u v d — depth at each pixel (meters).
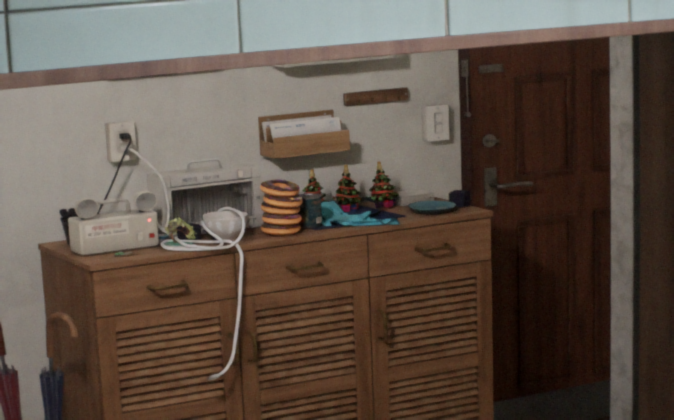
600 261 6.252
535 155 6.039
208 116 5.456
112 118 5.312
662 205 1.558
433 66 5.789
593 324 6.292
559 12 1.357
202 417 5.220
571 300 6.218
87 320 5.048
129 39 1.201
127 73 1.205
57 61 1.181
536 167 6.050
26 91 5.172
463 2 1.316
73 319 5.133
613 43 1.589
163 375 5.138
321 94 5.620
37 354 5.344
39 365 5.353
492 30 1.332
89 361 5.085
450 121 5.859
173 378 5.146
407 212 5.553
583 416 6.350
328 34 1.270
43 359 5.356
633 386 1.643
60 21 1.176
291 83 5.565
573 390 6.306
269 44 1.250
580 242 6.196
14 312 5.285
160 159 5.409
